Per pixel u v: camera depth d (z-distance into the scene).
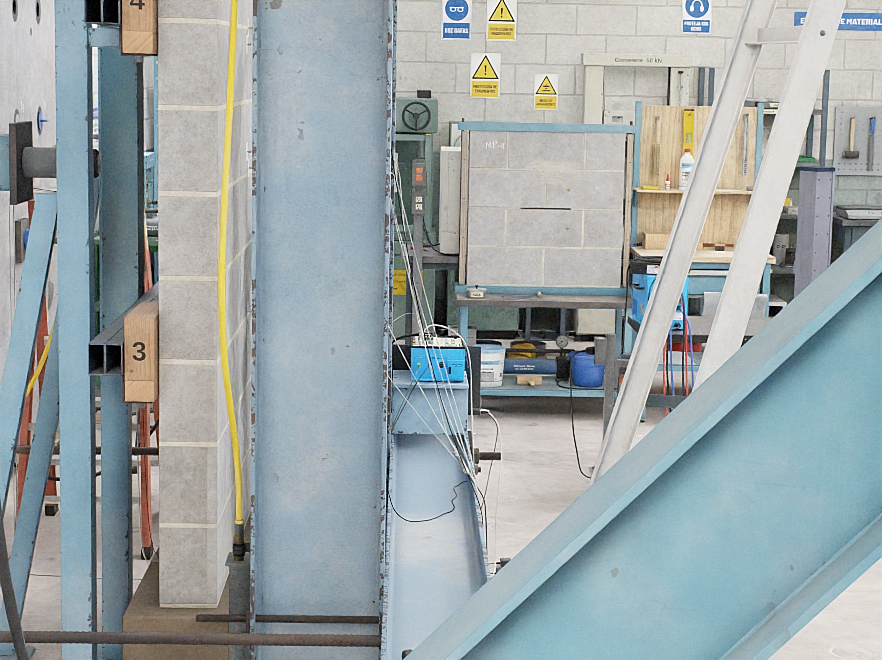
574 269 9.554
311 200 4.229
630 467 2.343
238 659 4.418
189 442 4.412
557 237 9.528
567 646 2.368
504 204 9.498
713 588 2.361
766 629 2.343
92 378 4.784
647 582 2.358
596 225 9.523
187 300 4.361
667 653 2.372
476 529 5.002
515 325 12.109
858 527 2.352
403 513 5.235
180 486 4.426
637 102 9.624
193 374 4.387
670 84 12.050
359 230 4.241
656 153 9.629
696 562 2.355
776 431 2.332
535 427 9.233
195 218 4.333
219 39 4.307
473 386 6.359
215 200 4.328
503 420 9.397
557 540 2.332
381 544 4.269
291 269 4.251
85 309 4.722
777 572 2.359
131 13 4.203
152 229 9.560
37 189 6.621
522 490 7.863
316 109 4.199
